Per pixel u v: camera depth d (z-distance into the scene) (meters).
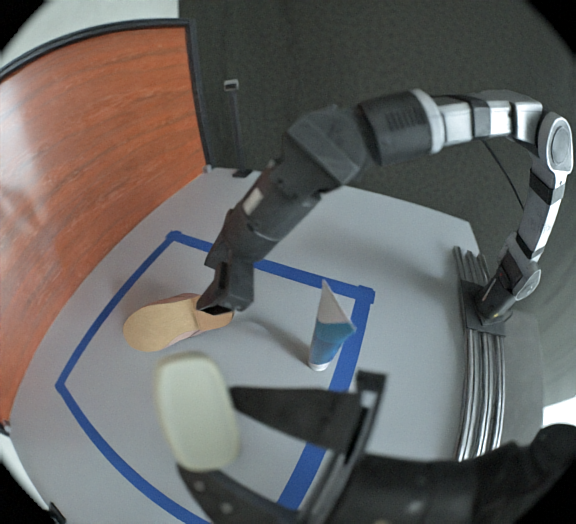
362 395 0.093
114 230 0.524
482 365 0.267
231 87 0.547
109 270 0.472
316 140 0.131
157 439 0.220
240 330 0.370
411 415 0.245
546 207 0.129
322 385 0.299
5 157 0.121
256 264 0.478
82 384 0.253
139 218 0.609
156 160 0.599
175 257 0.500
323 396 0.105
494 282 0.289
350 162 0.136
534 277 0.191
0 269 0.166
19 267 0.227
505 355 0.867
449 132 0.119
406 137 0.126
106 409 0.234
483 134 0.108
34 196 0.243
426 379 0.283
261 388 0.119
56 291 0.351
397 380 0.291
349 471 0.065
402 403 0.262
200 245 0.526
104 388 0.262
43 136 0.210
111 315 0.377
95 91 0.289
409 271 0.450
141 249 0.526
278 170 0.152
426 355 0.314
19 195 0.197
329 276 0.450
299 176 0.151
